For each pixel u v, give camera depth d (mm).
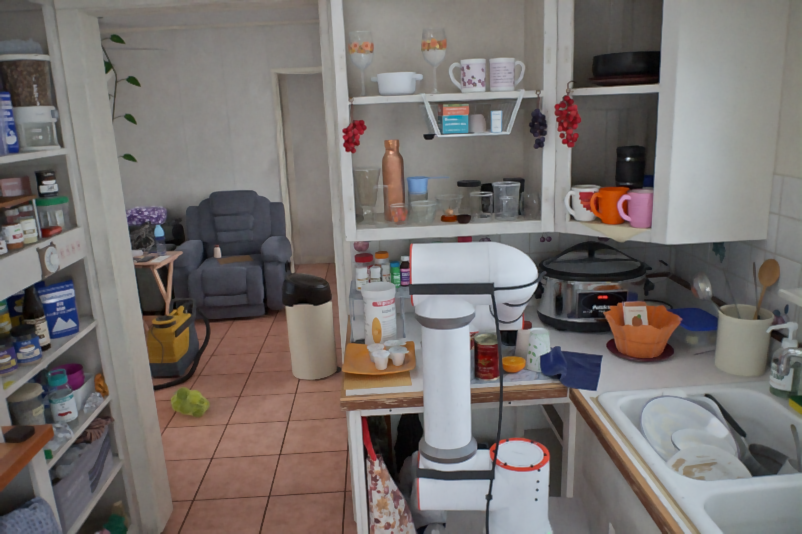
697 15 1557
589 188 1924
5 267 1650
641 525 1273
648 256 2296
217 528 2504
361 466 1696
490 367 1678
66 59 2008
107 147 2173
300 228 6750
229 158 5577
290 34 5339
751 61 1593
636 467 1261
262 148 5570
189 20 5012
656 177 1685
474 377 1714
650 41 2088
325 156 6571
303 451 3060
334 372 3947
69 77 2023
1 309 1797
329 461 2963
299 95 6400
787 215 1621
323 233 6778
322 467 2915
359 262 2102
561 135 1810
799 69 1547
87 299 2225
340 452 3038
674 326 1737
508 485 1150
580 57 2105
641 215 1734
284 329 4804
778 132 1644
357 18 2037
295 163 6572
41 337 1887
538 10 1884
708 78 1598
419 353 1901
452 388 1127
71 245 2025
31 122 1890
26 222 1802
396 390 1657
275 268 4988
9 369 1718
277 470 2904
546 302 2032
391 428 2420
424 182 2012
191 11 2121
